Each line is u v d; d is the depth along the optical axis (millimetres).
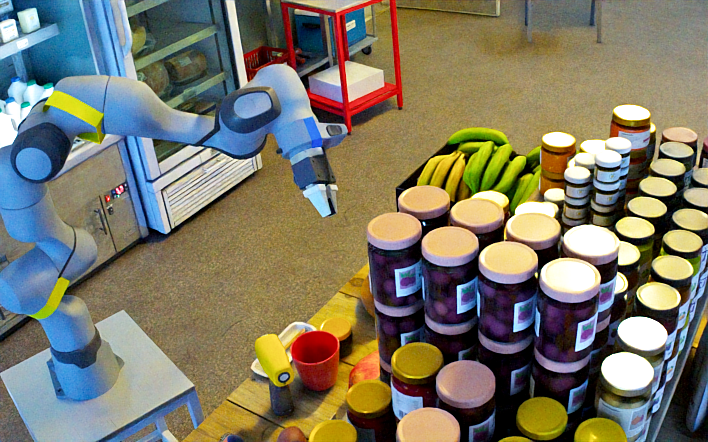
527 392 955
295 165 1362
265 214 3447
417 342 929
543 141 1536
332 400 1543
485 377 853
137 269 3160
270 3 4874
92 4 2788
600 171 1170
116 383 1695
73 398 1656
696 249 1021
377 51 5227
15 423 2407
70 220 2954
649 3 5763
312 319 1780
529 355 917
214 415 1535
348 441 936
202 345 2691
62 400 1657
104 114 1293
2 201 1376
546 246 892
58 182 2849
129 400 1642
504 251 877
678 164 1244
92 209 3039
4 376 1744
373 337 1703
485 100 4315
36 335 2824
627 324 912
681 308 992
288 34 4086
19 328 2872
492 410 852
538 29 5357
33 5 2985
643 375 832
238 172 3621
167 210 3270
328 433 951
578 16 5566
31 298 1460
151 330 2792
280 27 5022
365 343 1688
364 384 1023
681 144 1305
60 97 1278
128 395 1657
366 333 1717
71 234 1521
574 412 899
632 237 1065
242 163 3636
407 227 944
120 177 3118
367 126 4157
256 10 4778
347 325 1645
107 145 2989
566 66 4676
